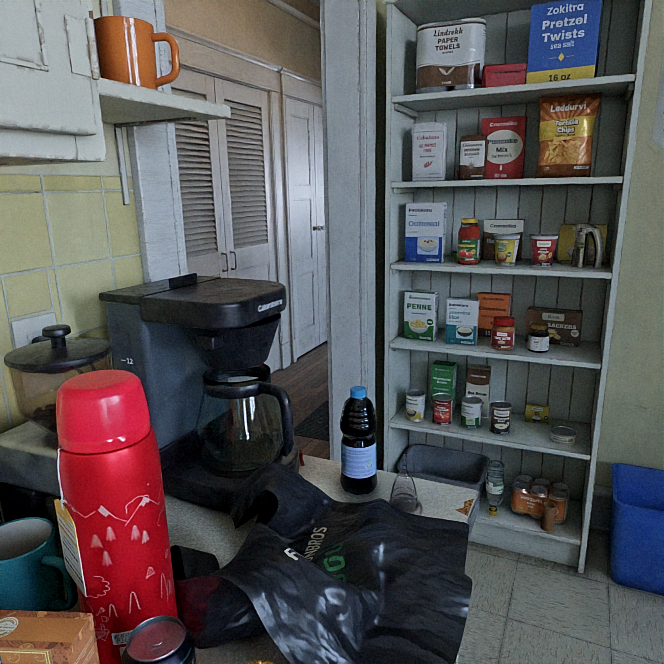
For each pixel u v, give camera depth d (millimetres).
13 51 414
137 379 501
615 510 1866
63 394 468
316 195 4583
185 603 566
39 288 805
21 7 416
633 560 1869
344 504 796
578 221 1955
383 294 2220
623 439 2112
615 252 1679
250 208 3734
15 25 414
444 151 1904
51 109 447
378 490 847
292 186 4201
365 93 1805
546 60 1714
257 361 796
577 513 2119
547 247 1815
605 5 1767
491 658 1633
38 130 447
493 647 1671
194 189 3183
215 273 3423
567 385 2111
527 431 2055
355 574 623
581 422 2124
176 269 1046
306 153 4371
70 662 408
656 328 1970
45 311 819
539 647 1668
